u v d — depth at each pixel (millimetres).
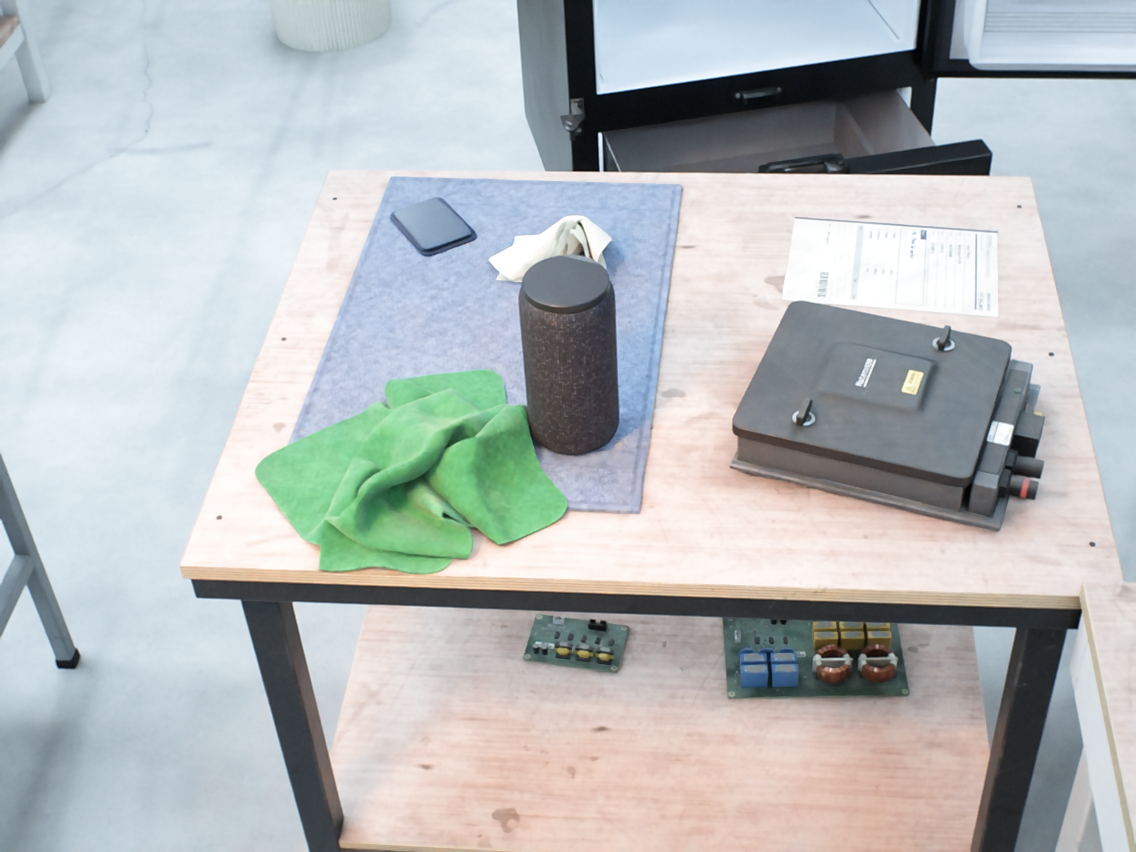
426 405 1425
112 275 3056
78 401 2773
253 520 1378
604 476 1393
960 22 2394
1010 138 3281
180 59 3704
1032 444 1363
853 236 1656
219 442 2674
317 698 2250
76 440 2695
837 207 1699
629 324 1555
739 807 1654
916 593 1282
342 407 1480
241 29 3803
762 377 1402
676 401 1471
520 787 1686
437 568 1321
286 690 1481
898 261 1619
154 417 2731
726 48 2513
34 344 2903
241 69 3653
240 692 2264
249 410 1489
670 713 1751
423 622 1868
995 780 1478
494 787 1687
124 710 2249
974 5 2312
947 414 1354
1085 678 1252
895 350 1422
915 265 1612
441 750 1727
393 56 3666
